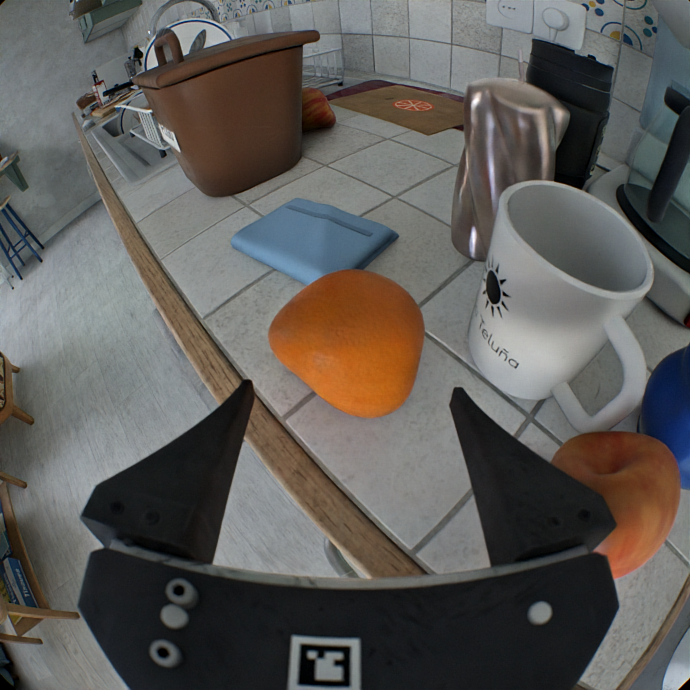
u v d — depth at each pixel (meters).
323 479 0.168
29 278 1.870
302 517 0.956
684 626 0.134
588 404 0.176
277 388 0.200
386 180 0.320
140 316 1.476
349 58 0.624
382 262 0.252
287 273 0.241
